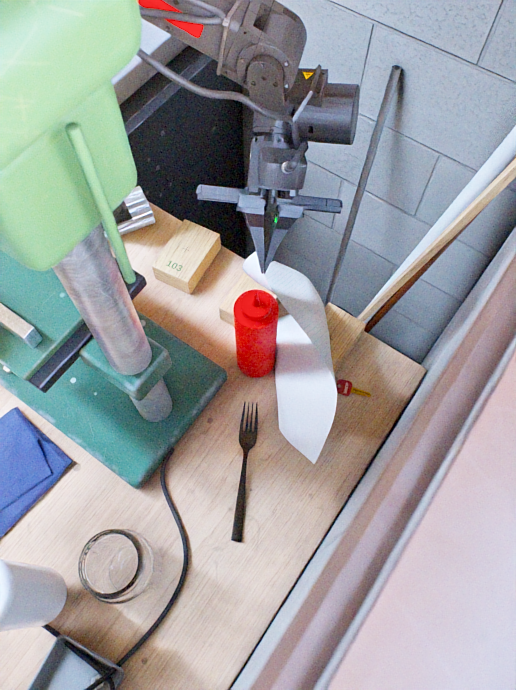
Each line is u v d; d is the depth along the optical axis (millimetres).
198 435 756
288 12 546
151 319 833
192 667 637
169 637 650
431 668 162
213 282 862
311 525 705
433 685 160
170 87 1106
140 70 1070
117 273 446
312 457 677
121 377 583
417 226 1310
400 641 165
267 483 728
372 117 1144
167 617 659
